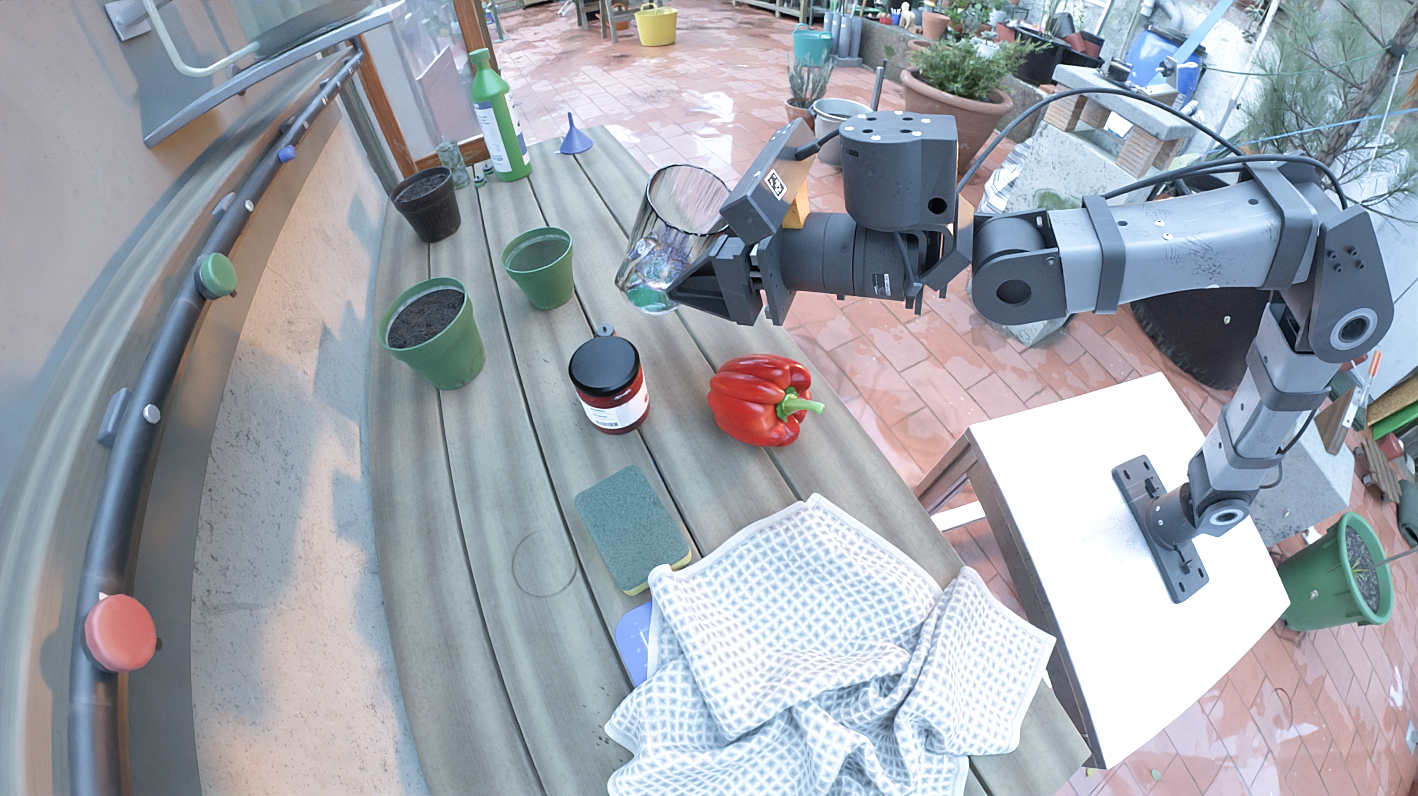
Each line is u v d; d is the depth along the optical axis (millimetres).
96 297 123
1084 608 355
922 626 310
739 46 3360
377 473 411
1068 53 1875
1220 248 161
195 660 133
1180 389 1162
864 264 290
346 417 425
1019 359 1248
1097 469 447
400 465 417
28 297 76
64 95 82
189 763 91
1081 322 1348
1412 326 719
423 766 252
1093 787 562
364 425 463
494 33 4782
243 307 275
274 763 145
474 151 900
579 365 390
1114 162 802
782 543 351
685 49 3318
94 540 63
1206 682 277
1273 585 317
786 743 272
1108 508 417
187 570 149
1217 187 1151
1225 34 1307
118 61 121
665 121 2280
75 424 73
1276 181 134
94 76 102
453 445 433
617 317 534
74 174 101
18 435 65
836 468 413
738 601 339
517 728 284
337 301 487
